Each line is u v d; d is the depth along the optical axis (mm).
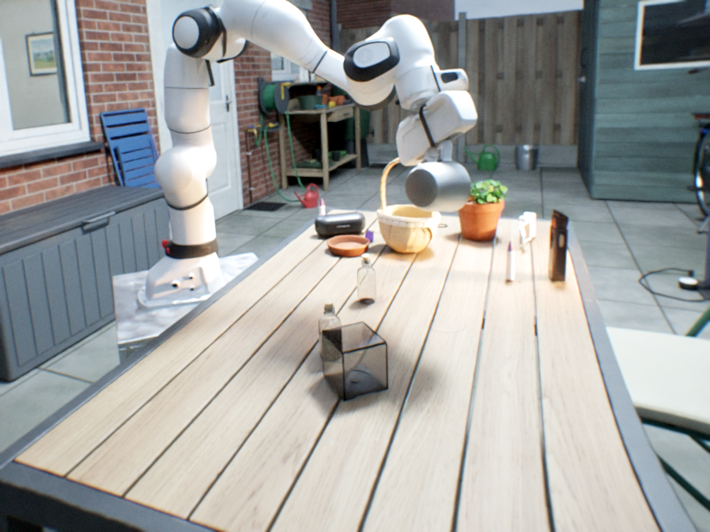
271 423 744
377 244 1494
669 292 2739
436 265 1311
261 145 5349
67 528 625
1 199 2738
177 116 1255
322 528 564
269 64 5465
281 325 1039
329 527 565
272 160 5586
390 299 1129
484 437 690
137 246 2886
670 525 574
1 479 664
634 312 2540
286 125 5882
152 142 3724
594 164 4573
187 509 600
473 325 997
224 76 4680
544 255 1339
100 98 3350
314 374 861
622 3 4276
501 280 1197
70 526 623
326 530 561
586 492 599
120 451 701
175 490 629
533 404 751
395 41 1030
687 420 1088
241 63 4942
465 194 885
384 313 1071
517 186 5329
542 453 1652
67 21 3177
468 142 6662
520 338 938
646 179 4425
